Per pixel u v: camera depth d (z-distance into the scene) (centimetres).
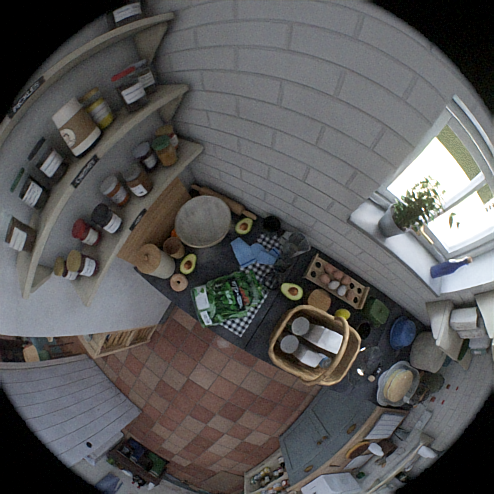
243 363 145.9
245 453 107.8
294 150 41.2
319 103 24.9
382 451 31.0
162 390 133.3
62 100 10.6
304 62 17.3
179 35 14.8
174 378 138.7
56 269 31.5
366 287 72.9
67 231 35.5
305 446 76.7
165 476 71.7
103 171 39.2
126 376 134.2
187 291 77.2
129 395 126.4
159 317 141.0
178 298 76.2
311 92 23.4
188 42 17.4
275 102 30.0
